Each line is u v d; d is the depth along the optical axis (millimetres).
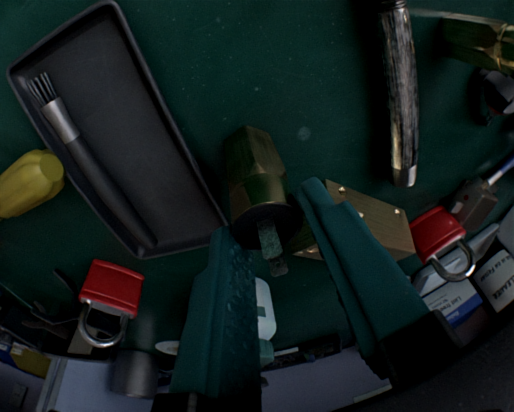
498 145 159
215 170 156
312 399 310
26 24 111
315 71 130
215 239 93
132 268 202
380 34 108
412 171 138
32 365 405
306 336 306
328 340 313
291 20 118
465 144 156
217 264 77
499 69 79
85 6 111
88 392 242
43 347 209
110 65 122
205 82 131
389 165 149
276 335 292
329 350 351
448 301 261
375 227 151
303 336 305
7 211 123
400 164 138
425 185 172
